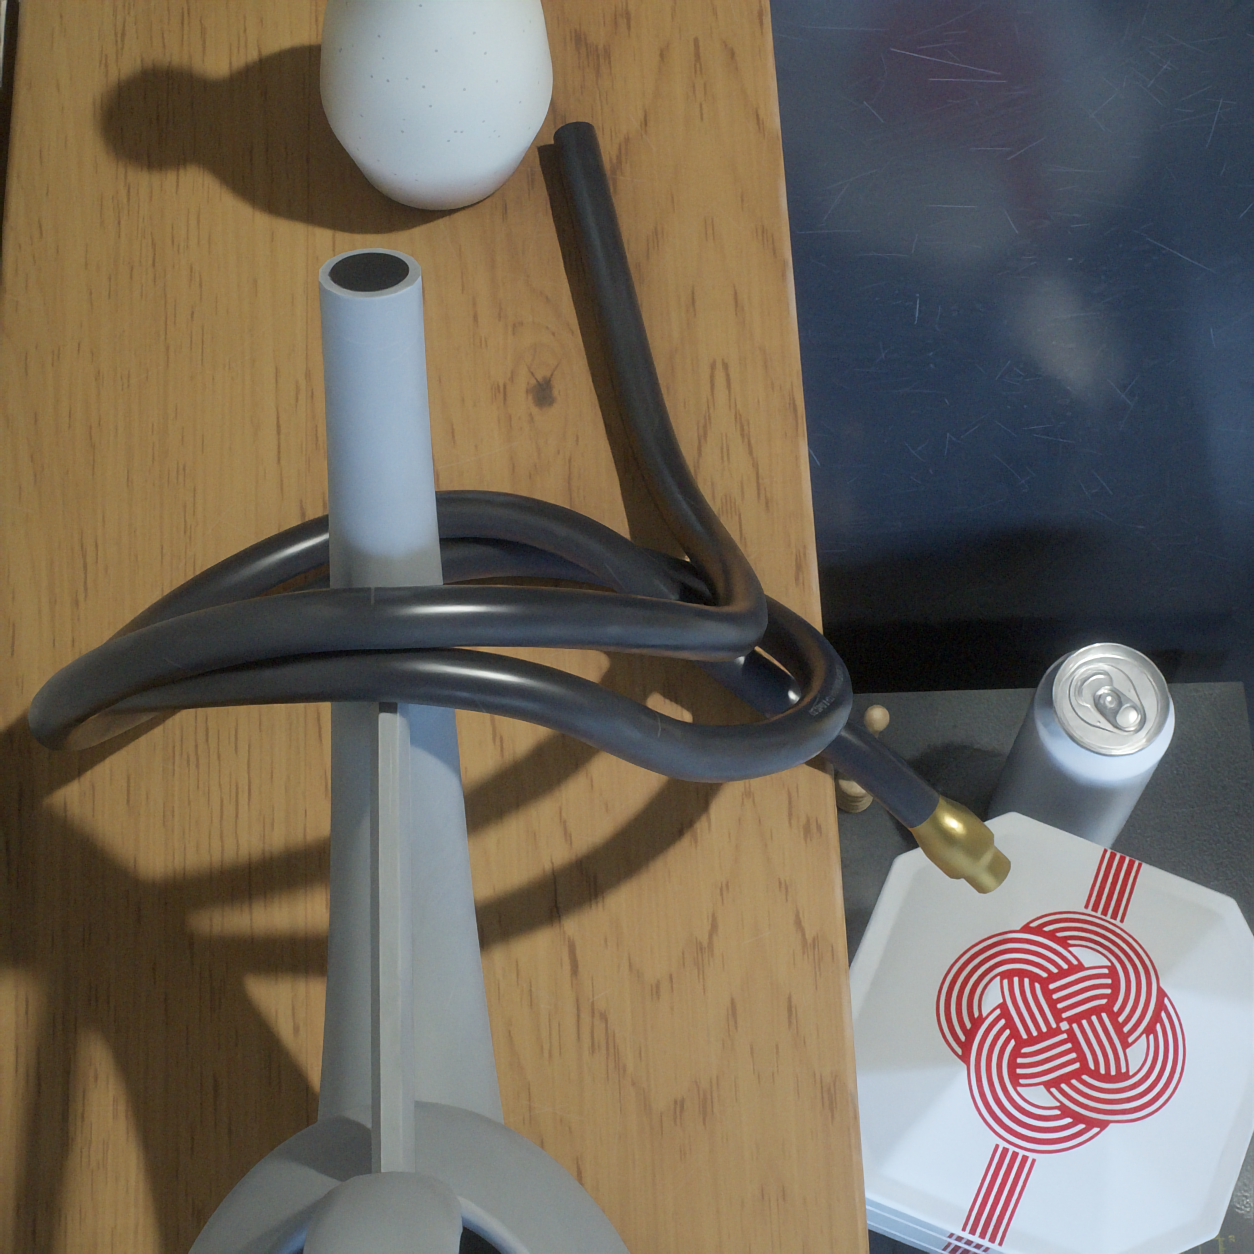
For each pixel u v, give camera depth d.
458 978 0.605
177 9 0.815
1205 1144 1.171
